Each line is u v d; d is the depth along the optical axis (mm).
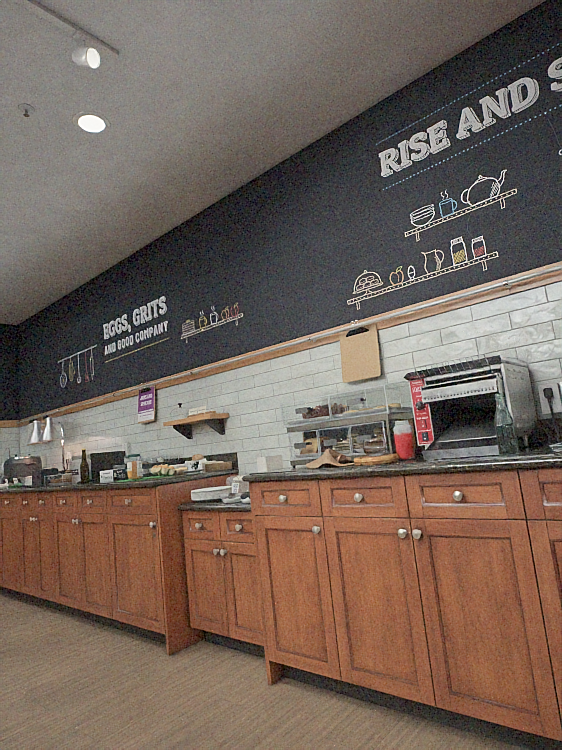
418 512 1645
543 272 1891
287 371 2824
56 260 3976
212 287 3313
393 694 1676
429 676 1594
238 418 3077
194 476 2790
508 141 2065
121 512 2817
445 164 2248
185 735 1747
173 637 2505
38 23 1851
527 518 1421
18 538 3784
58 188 2961
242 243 3134
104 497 2950
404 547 1673
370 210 2506
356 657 1787
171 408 3548
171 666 2344
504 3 1985
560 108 1937
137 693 2105
